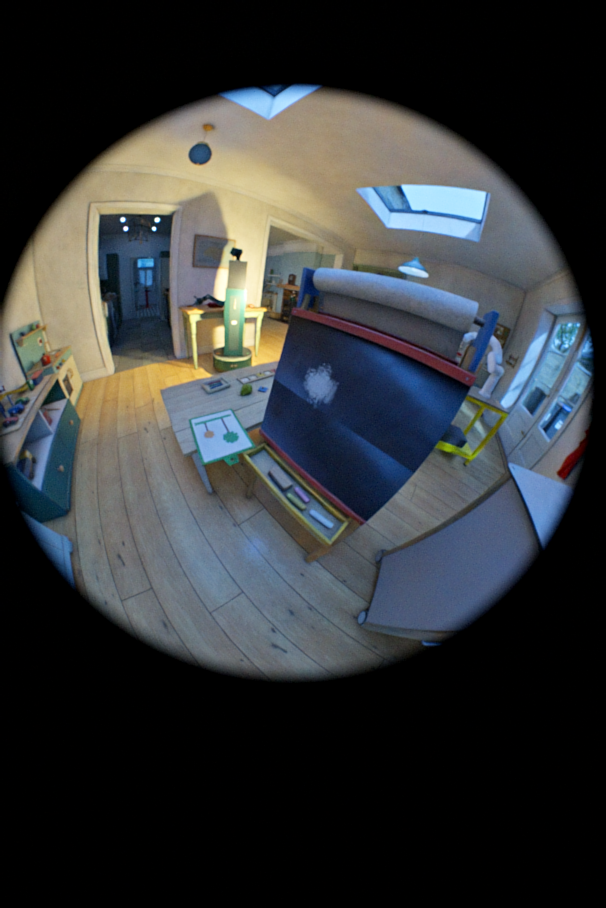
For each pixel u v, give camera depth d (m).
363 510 0.444
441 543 0.351
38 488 0.298
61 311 0.961
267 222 2.194
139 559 0.456
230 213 1.795
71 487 0.556
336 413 0.494
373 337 0.397
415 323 0.391
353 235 3.002
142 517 0.647
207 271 2.080
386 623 0.259
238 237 2.084
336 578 0.580
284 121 0.510
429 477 1.171
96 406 1.212
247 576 0.553
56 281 0.782
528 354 1.332
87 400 1.230
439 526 0.408
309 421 0.563
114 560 0.387
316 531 0.447
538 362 1.215
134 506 0.679
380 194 1.627
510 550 0.127
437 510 0.898
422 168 0.680
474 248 1.506
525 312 1.535
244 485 1.010
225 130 0.562
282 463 0.669
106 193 0.687
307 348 0.544
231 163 1.046
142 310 5.907
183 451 0.615
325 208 2.063
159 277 3.685
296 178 1.351
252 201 1.859
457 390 0.284
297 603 0.463
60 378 0.870
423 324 0.376
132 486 0.775
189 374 2.053
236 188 1.587
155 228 3.109
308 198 1.825
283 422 0.646
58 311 0.931
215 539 0.684
